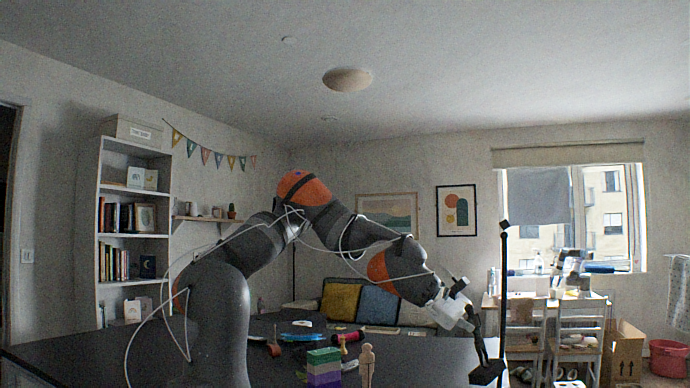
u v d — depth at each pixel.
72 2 1.361
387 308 3.434
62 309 1.879
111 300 2.214
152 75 2.297
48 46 1.700
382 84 2.599
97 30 1.639
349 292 3.687
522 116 3.193
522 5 1.524
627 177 3.170
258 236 0.987
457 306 0.927
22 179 1.698
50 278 1.829
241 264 0.980
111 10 1.487
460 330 3.202
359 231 1.031
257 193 3.966
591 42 1.758
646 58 1.824
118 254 2.125
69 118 1.998
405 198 3.938
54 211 1.895
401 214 3.939
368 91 2.736
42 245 1.801
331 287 3.777
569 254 2.588
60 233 1.926
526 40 1.850
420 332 3.047
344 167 4.273
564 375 2.706
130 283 2.097
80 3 1.381
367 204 4.105
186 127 3.023
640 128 2.993
